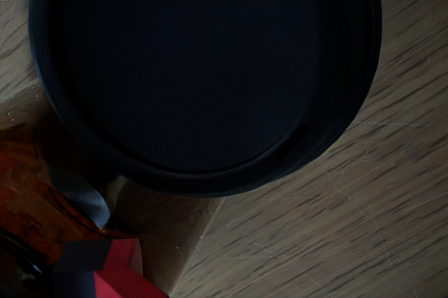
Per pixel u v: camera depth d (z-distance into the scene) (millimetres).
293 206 276
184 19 150
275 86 149
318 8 140
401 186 264
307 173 270
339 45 142
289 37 146
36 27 156
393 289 278
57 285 164
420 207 265
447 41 246
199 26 150
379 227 271
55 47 158
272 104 150
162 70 154
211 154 157
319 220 275
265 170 152
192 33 151
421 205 265
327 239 277
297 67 147
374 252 275
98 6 154
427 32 246
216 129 155
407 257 272
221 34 149
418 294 276
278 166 152
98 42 156
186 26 150
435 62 248
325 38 142
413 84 252
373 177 266
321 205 273
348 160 266
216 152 156
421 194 264
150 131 159
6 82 285
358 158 265
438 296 275
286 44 146
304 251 280
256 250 285
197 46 151
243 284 290
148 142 160
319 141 151
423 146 258
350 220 273
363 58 152
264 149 153
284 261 284
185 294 298
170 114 157
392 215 269
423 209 265
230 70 151
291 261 283
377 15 152
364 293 281
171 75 154
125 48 155
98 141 160
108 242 175
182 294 298
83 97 161
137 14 152
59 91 159
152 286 153
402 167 262
